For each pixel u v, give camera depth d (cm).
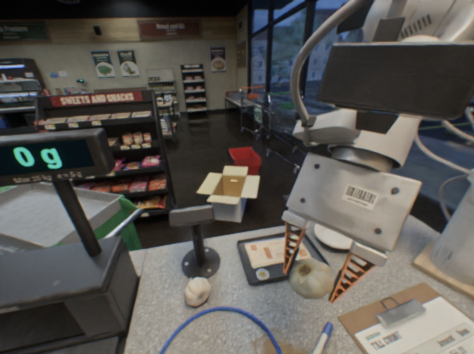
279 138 423.6
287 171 283.5
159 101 442.9
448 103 9.2
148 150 188.2
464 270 40.5
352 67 11.1
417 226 58.4
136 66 647.7
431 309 38.2
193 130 520.4
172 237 178.0
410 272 45.6
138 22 597.7
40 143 26.1
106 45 610.7
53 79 624.0
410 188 18.9
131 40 615.2
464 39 18.8
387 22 11.3
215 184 200.8
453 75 9.0
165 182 188.5
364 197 20.6
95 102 161.1
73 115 164.3
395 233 18.9
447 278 42.5
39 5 546.5
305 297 21.5
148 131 180.6
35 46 582.2
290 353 33.5
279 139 417.4
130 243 105.7
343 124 17.3
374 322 36.8
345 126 17.2
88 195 105.4
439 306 38.6
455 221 40.8
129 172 168.5
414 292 41.3
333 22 12.8
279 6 632.5
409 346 33.4
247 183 199.5
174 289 44.7
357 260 49.1
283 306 40.3
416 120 19.8
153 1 585.5
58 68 614.2
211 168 304.7
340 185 21.9
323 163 23.1
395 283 43.5
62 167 27.9
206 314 39.7
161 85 679.9
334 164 22.5
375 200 20.1
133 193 173.9
